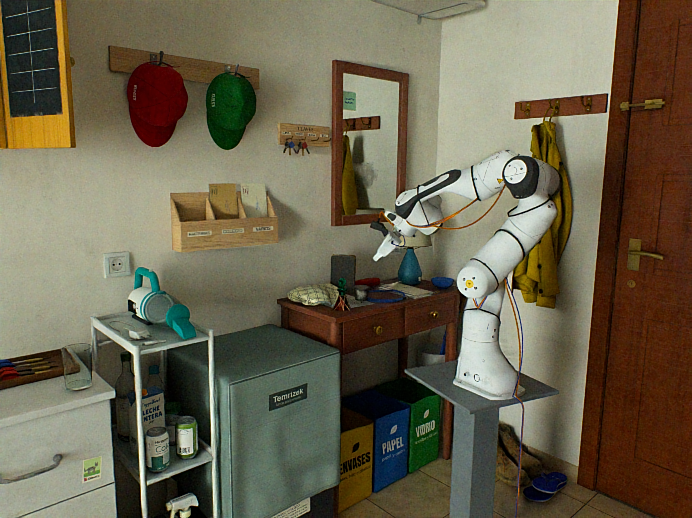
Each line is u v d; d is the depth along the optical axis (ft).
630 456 7.083
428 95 8.692
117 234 5.646
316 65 7.111
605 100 6.842
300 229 7.272
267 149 6.761
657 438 6.821
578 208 7.298
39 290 5.213
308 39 6.973
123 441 5.522
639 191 6.703
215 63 6.081
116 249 5.658
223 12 6.135
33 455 4.109
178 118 5.640
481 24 8.149
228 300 6.653
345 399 7.933
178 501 5.149
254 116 6.576
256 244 6.533
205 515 5.666
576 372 7.541
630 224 6.820
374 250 8.294
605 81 6.878
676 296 6.502
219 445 5.347
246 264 6.764
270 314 7.111
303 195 7.235
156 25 5.648
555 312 7.692
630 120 6.703
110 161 5.507
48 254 5.227
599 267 7.132
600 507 7.139
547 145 7.222
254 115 6.575
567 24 7.173
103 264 5.588
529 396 5.099
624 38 6.634
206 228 6.056
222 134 6.242
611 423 7.244
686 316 6.442
